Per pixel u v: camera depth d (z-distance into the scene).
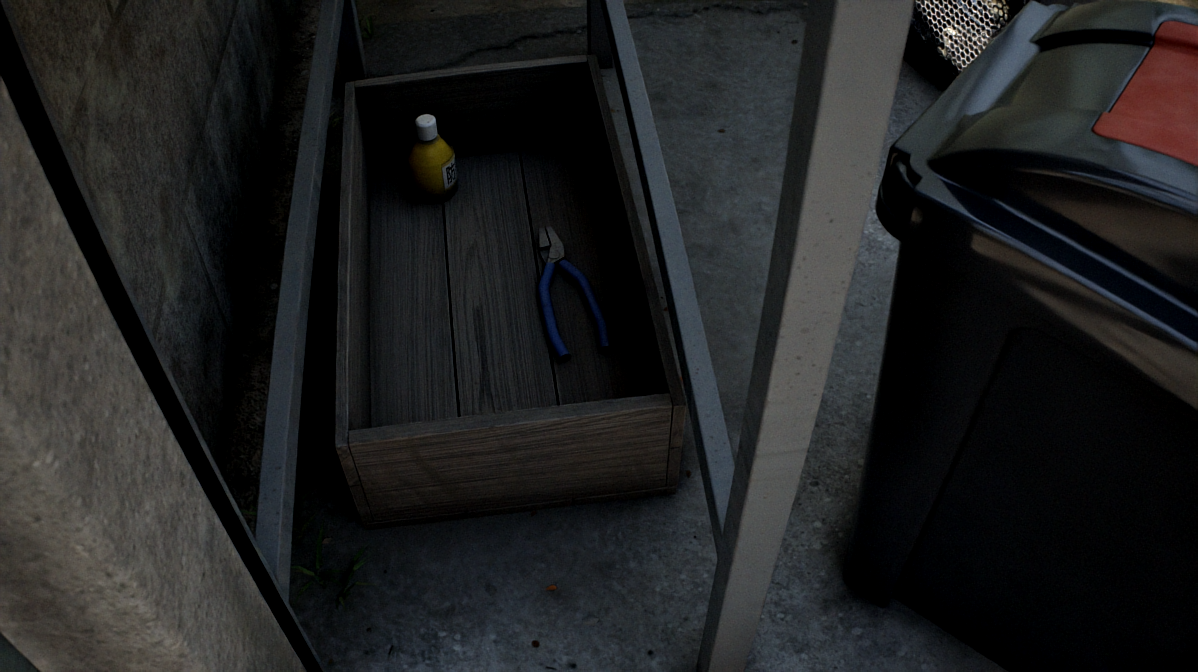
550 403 0.988
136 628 0.453
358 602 0.884
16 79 0.332
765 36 1.360
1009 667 0.819
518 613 0.876
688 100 1.273
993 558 0.735
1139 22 0.552
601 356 1.019
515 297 1.067
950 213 0.508
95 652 0.471
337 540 0.920
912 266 0.572
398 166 1.196
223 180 1.029
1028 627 0.762
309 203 0.913
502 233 1.123
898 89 1.289
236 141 1.086
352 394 0.876
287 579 0.720
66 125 0.636
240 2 1.114
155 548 0.454
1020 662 0.803
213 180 0.992
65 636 0.455
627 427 0.850
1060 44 0.583
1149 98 0.499
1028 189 0.490
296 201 0.915
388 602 0.884
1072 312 0.494
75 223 0.386
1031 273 0.497
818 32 0.356
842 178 0.398
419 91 1.117
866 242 1.121
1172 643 0.652
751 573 0.659
